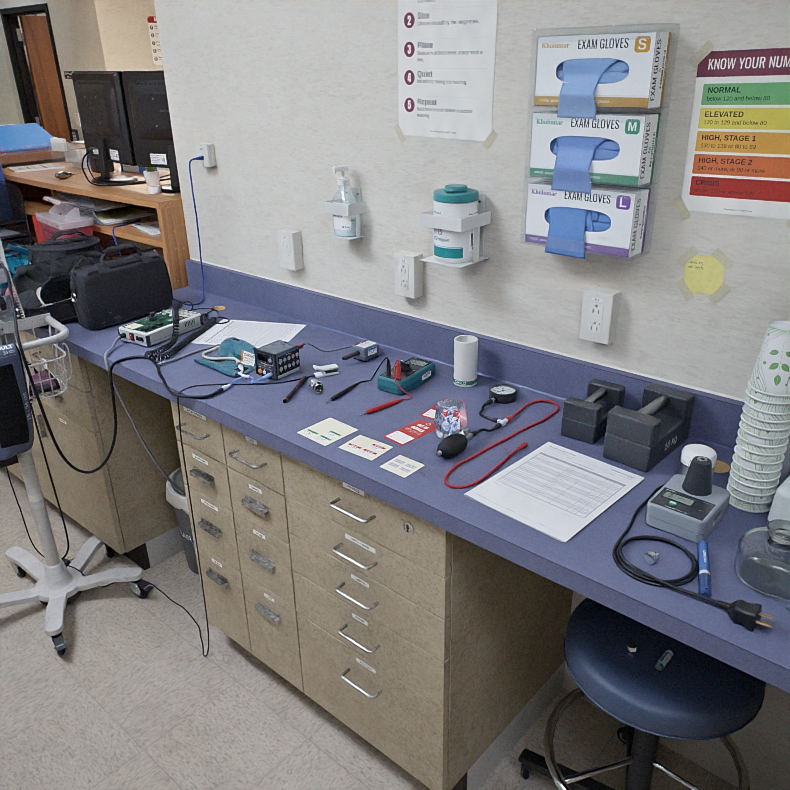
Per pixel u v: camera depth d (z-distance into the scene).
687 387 1.535
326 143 1.999
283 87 2.038
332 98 1.931
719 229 1.393
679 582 1.115
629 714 1.310
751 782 1.765
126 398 2.365
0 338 2.089
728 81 1.299
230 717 2.017
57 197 3.068
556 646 1.956
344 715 1.841
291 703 2.057
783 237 1.325
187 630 2.329
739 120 1.308
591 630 1.454
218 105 2.248
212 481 1.896
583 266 1.608
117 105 2.700
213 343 2.117
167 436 2.526
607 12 1.399
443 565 1.392
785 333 1.163
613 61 1.353
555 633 1.924
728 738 1.596
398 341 2.032
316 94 1.964
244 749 1.923
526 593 1.710
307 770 1.862
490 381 1.832
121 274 2.244
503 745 1.858
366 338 2.115
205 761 1.892
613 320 1.581
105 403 2.314
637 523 1.267
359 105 1.878
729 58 1.287
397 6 1.705
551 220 1.536
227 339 2.030
